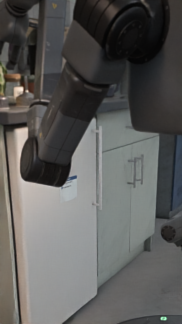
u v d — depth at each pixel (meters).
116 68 0.907
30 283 1.686
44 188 1.662
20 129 1.493
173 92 0.930
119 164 2.223
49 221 1.728
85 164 1.898
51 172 1.089
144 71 0.958
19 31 1.235
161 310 2.160
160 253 2.865
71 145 1.042
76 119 0.984
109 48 0.851
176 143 3.320
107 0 0.821
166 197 3.487
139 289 2.375
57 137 1.015
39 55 1.152
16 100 1.594
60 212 1.787
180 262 2.724
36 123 1.107
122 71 0.924
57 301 1.886
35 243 1.670
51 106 1.002
